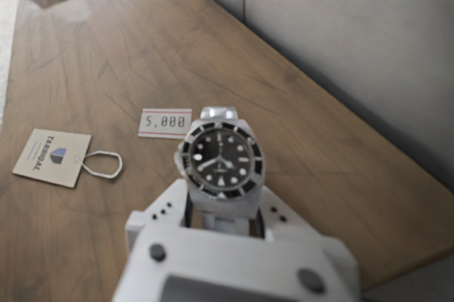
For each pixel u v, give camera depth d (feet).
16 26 1.429
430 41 0.346
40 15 1.398
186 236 0.274
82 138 0.718
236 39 0.737
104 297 0.464
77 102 0.829
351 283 0.251
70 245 0.546
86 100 0.818
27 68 1.089
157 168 0.581
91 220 0.563
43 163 0.715
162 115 0.666
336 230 0.402
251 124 0.562
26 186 0.692
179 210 0.371
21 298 0.517
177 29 0.869
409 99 0.418
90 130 0.731
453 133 0.378
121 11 1.090
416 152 0.456
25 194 0.676
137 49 0.883
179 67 0.753
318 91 0.551
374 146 0.452
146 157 0.609
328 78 0.583
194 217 0.490
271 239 0.292
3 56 6.553
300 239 0.285
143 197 0.551
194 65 0.736
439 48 0.340
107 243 0.520
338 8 0.462
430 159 0.436
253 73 0.643
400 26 0.374
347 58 0.500
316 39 0.557
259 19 0.744
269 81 0.611
